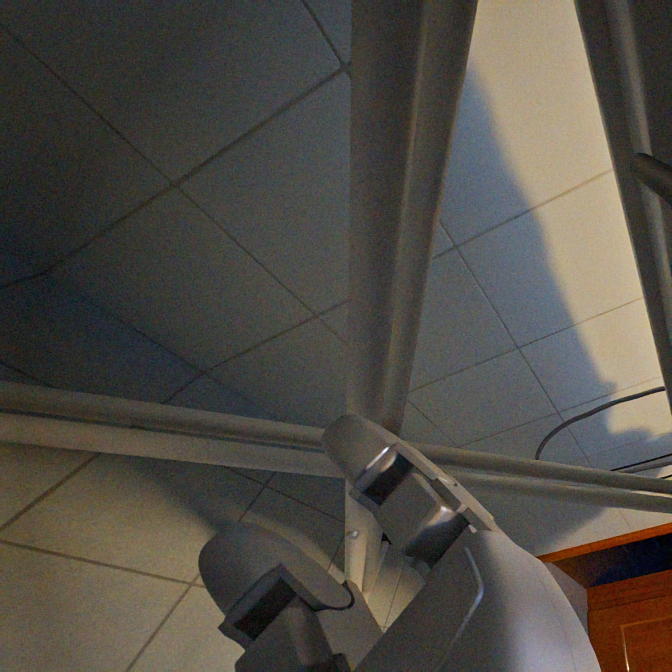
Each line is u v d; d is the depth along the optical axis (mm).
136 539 485
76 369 479
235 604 107
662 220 151
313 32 343
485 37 357
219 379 634
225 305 535
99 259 472
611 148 240
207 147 398
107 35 332
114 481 481
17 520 402
